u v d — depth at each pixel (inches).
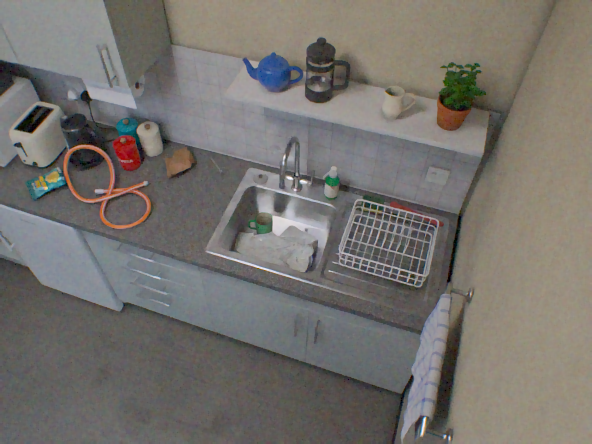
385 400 100.27
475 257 62.22
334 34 67.54
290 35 69.99
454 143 63.92
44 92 98.23
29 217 88.56
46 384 102.06
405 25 63.11
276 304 83.93
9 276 118.32
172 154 93.88
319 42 62.82
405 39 64.58
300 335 90.14
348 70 65.58
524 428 29.63
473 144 63.82
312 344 91.37
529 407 29.81
